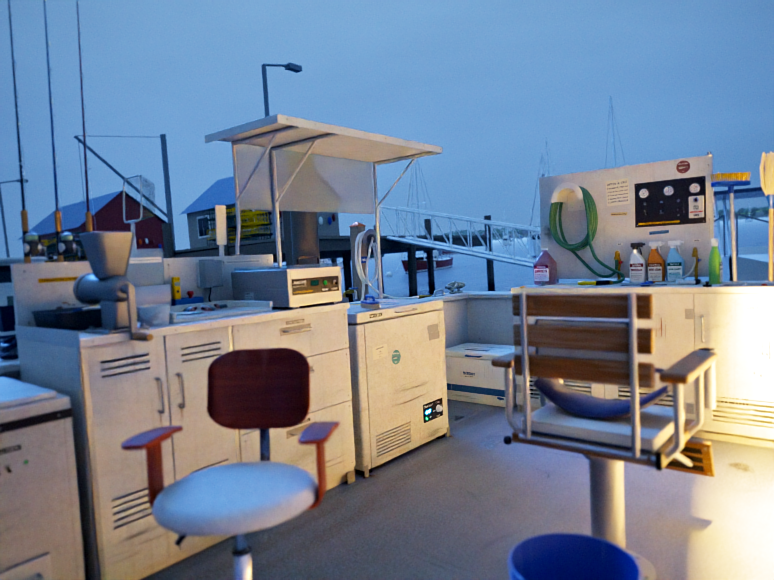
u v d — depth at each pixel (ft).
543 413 6.545
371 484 9.347
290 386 6.006
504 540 7.328
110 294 6.504
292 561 7.075
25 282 7.329
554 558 4.982
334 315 9.095
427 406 11.026
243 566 5.139
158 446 5.303
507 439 6.839
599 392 11.834
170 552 6.954
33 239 7.244
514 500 8.484
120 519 6.498
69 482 6.071
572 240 13.509
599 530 6.425
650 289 11.047
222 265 9.573
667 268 12.033
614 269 12.605
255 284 8.911
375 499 8.762
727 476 8.962
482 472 9.620
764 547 6.856
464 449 10.787
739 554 6.731
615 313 5.575
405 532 7.671
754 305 9.987
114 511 6.435
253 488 4.908
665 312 10.909
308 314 8.671
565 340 5.918
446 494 8.814
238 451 7.702
